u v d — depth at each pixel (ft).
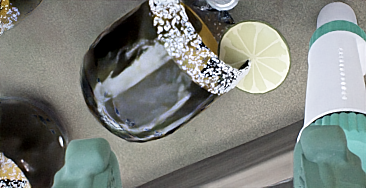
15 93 1.569
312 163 0.600
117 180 0.647
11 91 1.569
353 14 1.192
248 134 1.473
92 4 1.382
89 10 1.392
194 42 1.071
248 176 1.391
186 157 1.570
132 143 1.588
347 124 0.751
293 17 1.271
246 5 1.281
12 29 1.461
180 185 1.517
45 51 1.477
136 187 1.674
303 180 0.596
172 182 1.560
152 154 1.593
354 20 1.159
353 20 1.152
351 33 1.040
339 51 0.971
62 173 0.631
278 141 1.399
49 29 1.440
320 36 1.070
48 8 1.410
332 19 1.137
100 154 0.618
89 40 1.436
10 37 1.475
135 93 1.130
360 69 0.917
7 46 1.492
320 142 0.602
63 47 1.461
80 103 1.545
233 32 1.213
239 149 1.486
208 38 1.292
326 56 0.973
